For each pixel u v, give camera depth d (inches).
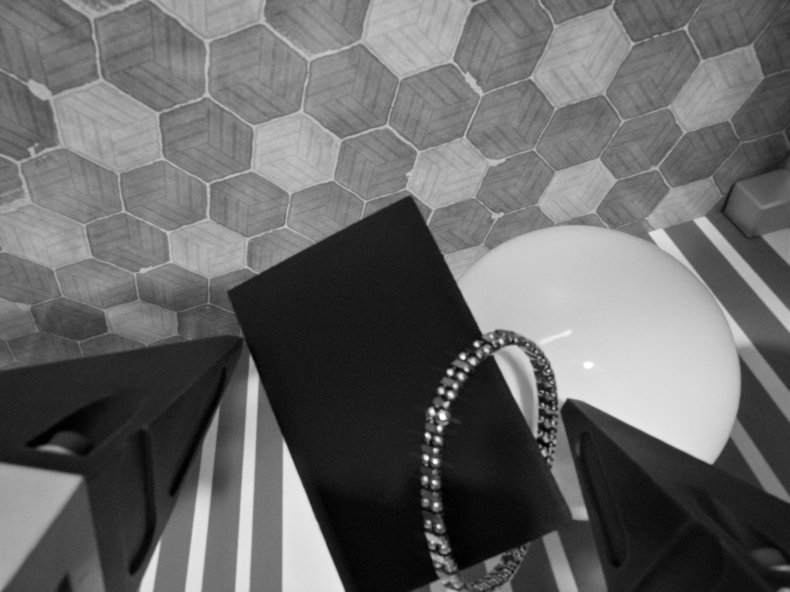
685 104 9.88
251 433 12.07
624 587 3.45
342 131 9.19
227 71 8.06
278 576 9.81
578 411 4.59
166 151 8.97
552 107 9.47
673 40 8.81
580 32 8.44
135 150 8.87
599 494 4.03
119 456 2.38
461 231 11.65
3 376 2.91
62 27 7.23
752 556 2.64
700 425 6.11
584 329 6.13
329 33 7.85
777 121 10.56
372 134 9.34
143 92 8.11
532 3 7.96
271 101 8.55
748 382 9.76
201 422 3.86
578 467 4.39
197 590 10.06
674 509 3.11
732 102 10.01
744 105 10.11
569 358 6.09
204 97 8.32
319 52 8.05
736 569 2.58
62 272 10.78
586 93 9.35
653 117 10.00
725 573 2.64
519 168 10.48
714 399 6.17
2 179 8.91
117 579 2.67
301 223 10.73
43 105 8.03
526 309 6.53
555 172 10.71
